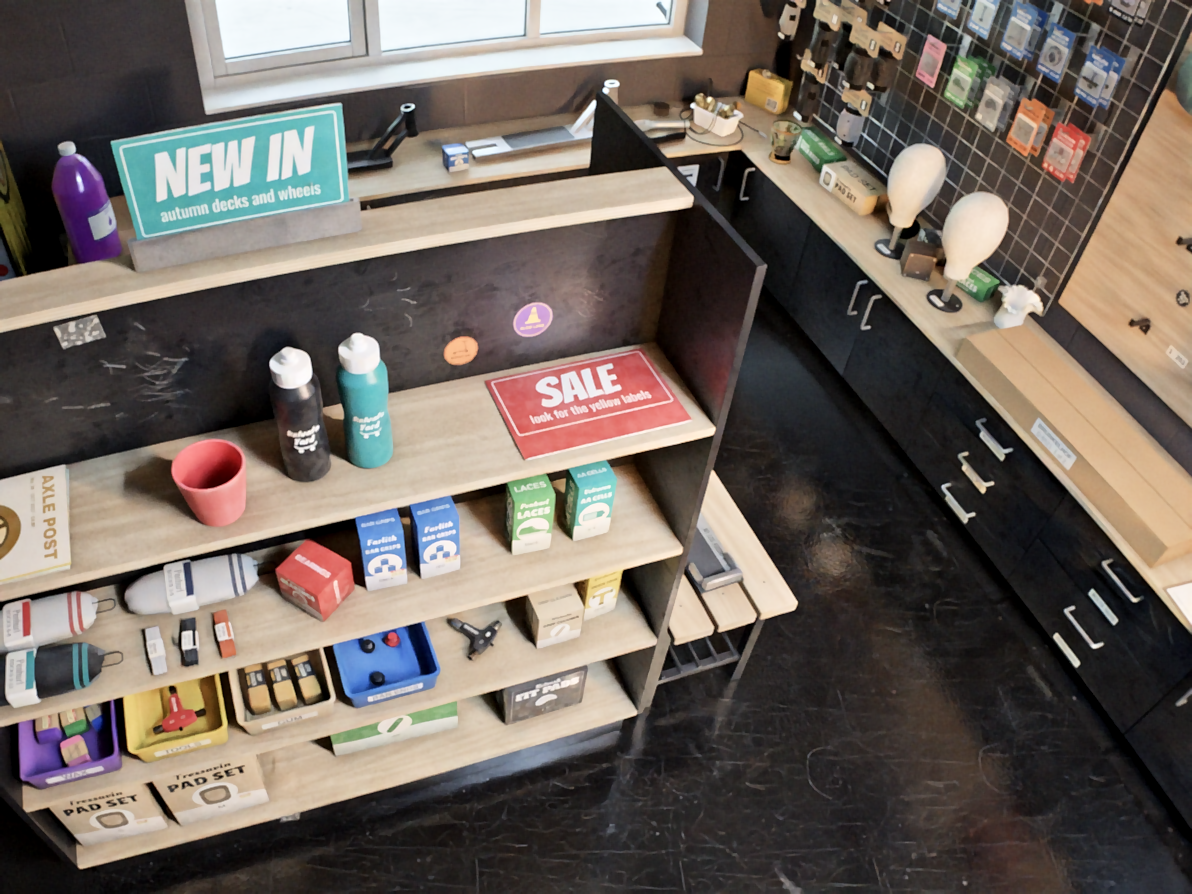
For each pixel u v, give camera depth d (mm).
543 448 1493
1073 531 2361
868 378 3093
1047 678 2510
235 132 1152
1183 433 2350
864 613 2650
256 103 3135
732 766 2334
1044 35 2439
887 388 3007
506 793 2278
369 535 1595
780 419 3173
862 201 3101
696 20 3500
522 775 2310
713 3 3393
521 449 1490
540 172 3271
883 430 3154
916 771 2325
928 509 2920
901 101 3093
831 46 3364
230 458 1375
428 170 3241
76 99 2922
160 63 2933
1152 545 2114
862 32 2895
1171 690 2151
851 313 3059
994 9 2405
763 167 3337
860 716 2430
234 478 1312
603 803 2265
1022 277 2788
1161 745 2196
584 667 2169
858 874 2147
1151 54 2135
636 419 1542
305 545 1667
